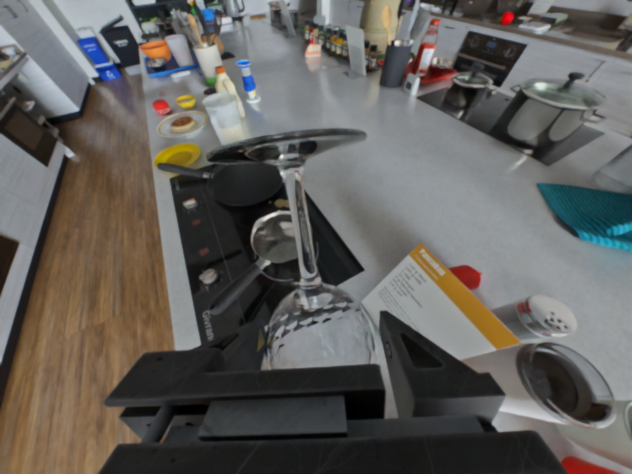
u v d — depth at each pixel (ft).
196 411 0.209
